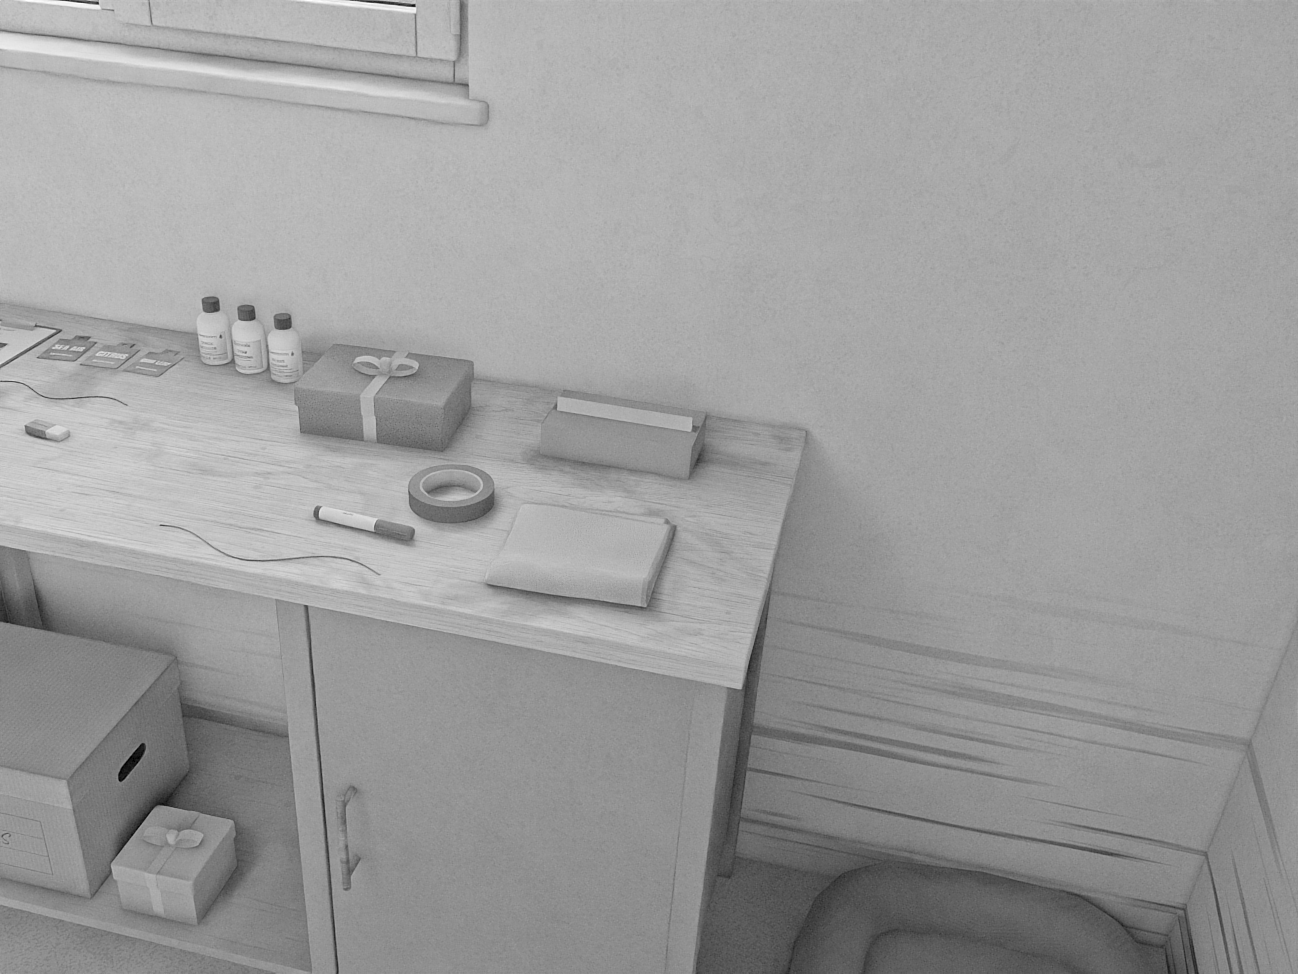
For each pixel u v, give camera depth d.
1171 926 2.221
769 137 1.742
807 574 2.061
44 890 2.060
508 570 1.513
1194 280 1.704
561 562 1.544
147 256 2.059
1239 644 1.945
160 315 2.108
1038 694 2.070
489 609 1.479
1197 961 2.095
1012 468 1.892
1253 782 1.974
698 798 1.573
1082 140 1.652
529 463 1.786
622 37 1.723
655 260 1.864
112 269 2.086
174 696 2.212
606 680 1.518
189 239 2.026
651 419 1.796
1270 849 1.855
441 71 1.880
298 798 1.739
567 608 1.490
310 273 2.005
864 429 1.917
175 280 2.069
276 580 1.514
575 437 1.783
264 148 1.921
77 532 1.565
